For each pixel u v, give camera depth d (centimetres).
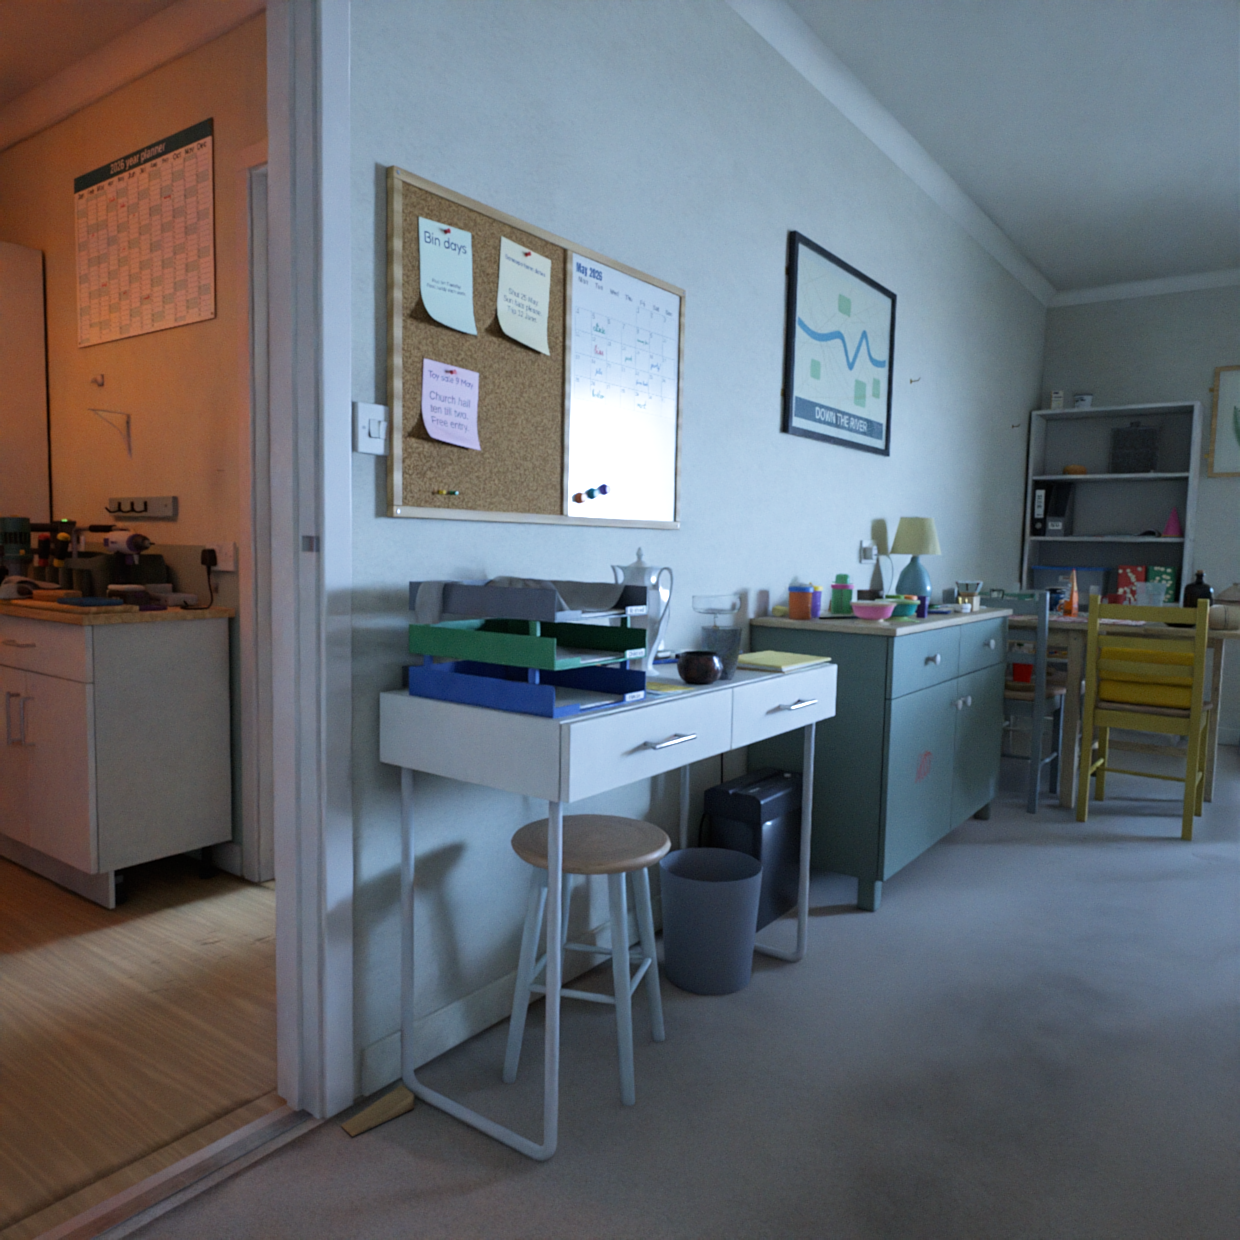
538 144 193.0
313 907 161.7
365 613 165.4
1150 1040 196.9
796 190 286.0
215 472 278.8
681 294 235.5
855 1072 182.6
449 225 173.3
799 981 220.4
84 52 293.4
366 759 167.7
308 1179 148.9
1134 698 351.3
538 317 194.4
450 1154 155.7
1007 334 484.8
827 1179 151.4
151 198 289.9
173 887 271.0
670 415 236.2
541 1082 177.0
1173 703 344.0
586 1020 200.3
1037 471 540.5
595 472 213.2
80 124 314.5
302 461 156.6
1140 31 269.4
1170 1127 167.1
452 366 176.0
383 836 172.0
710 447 255.5
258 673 271.5
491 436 185.7
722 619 266.9
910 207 363.1
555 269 197.7
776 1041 193.4
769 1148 159.0
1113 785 413.2
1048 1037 197.2
